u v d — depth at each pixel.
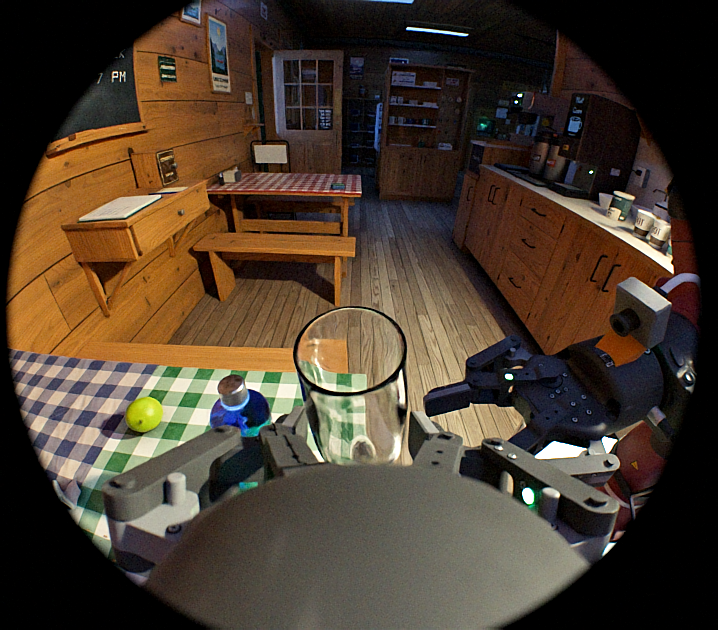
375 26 5.659
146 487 0.069
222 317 2.107
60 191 1.000
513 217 2.143
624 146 1.543
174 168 1.557
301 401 0.629
